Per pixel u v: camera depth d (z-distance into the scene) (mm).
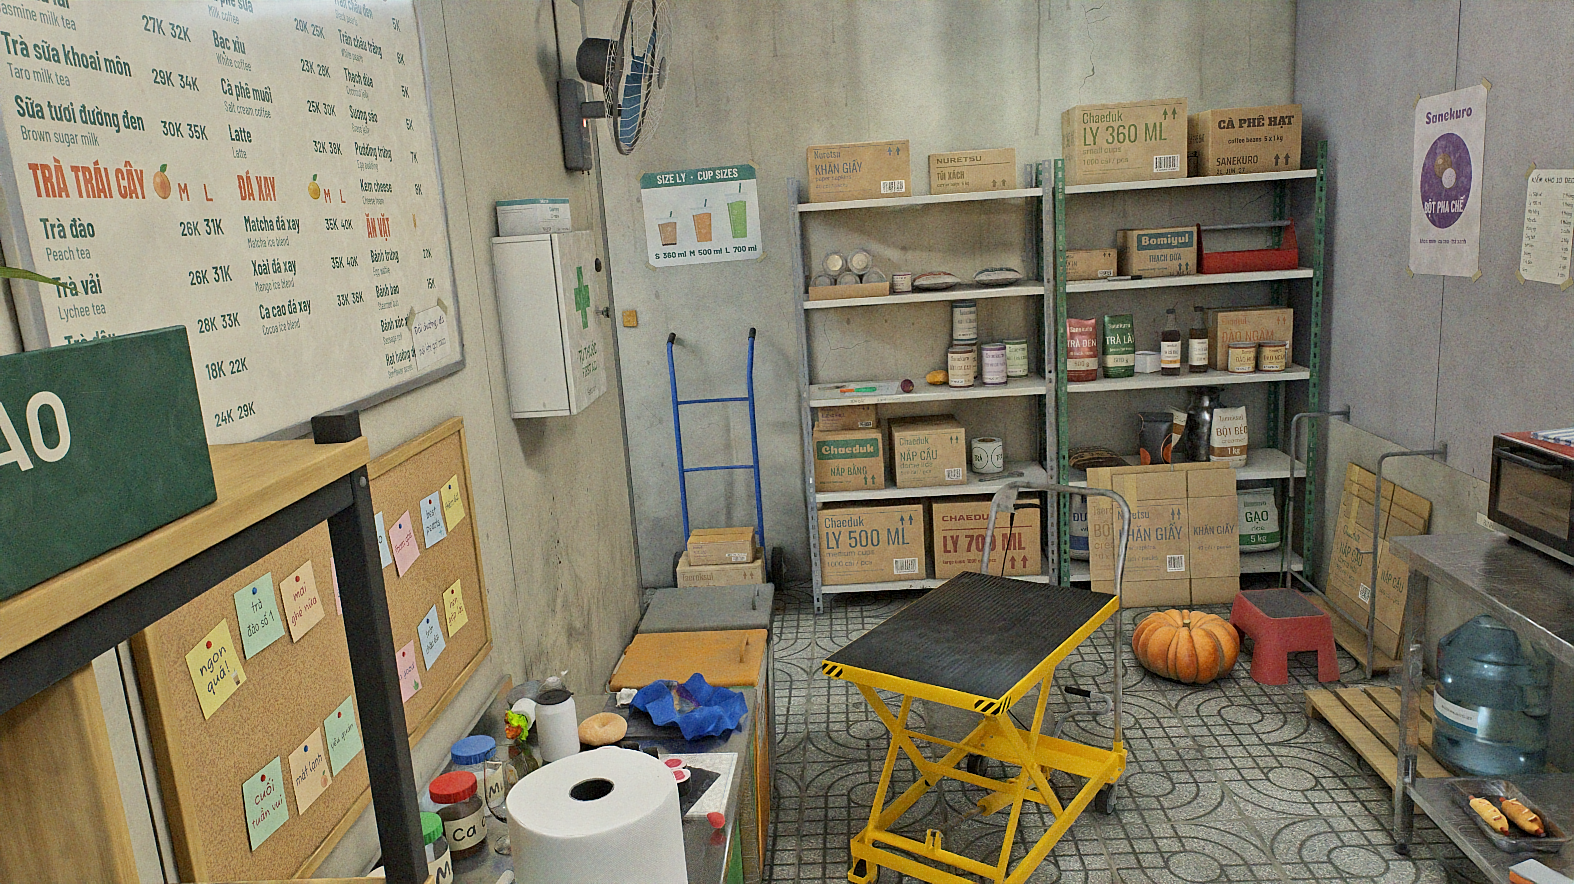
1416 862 2672
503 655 2057
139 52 1060
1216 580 4393
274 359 1277
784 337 4781
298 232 1349
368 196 1555
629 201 4685
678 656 2755
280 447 767
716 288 4748
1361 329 3995
